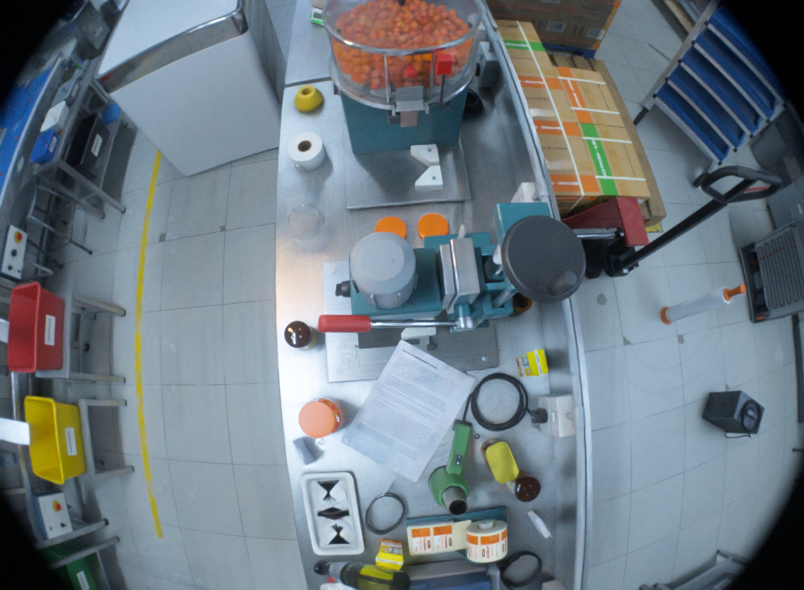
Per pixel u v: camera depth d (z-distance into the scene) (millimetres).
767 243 1567
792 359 1733
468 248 612
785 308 1454
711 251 1910
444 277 613
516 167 1043
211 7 1113
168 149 1725
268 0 2420
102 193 1762
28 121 1232
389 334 962
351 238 1041
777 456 1589
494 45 929
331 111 1133
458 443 867
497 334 983
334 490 904
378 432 936
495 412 942
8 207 1187
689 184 2009
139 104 1337
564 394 819
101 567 1318
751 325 1802
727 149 1681
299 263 1029
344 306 981
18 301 1217
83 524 1434
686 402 1726
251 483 1694
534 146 852
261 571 1586
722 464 1626
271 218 1974
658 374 1767
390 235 559
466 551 823
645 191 1564
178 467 1704
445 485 768
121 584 1507
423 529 843
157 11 1147
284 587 1567
